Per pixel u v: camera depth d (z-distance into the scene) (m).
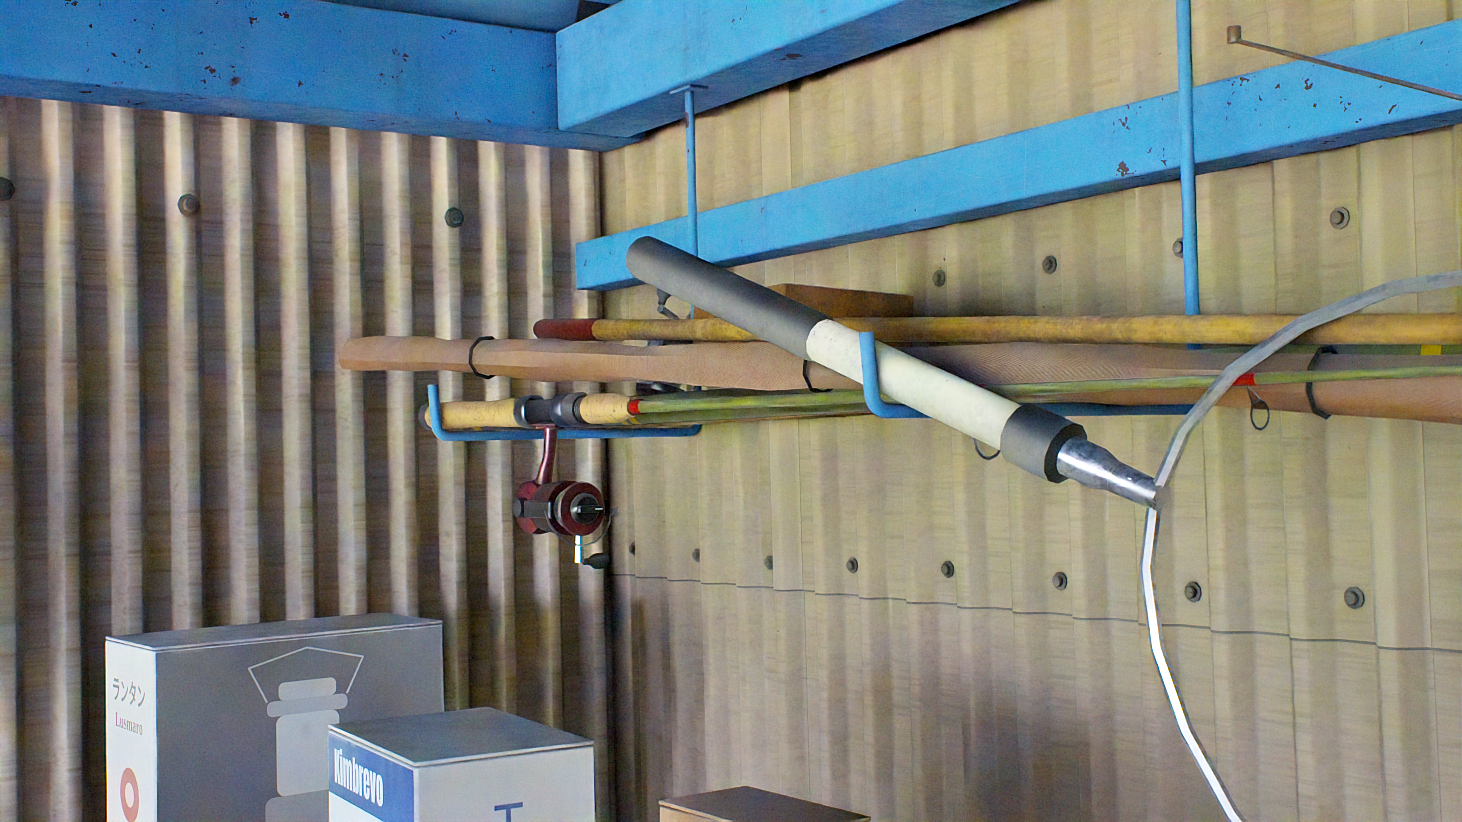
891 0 1.475
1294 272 1.273
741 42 1.672
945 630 1.635
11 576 1.739
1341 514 1.259
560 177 2.136
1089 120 1.377
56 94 1.749
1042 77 1.518
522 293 2.099
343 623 1.749
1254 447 1.324
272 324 1.920
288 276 1.922
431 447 2.023
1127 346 1.004
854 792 1.758
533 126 1.985
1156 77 1.402
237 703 1.615
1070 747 1.496
